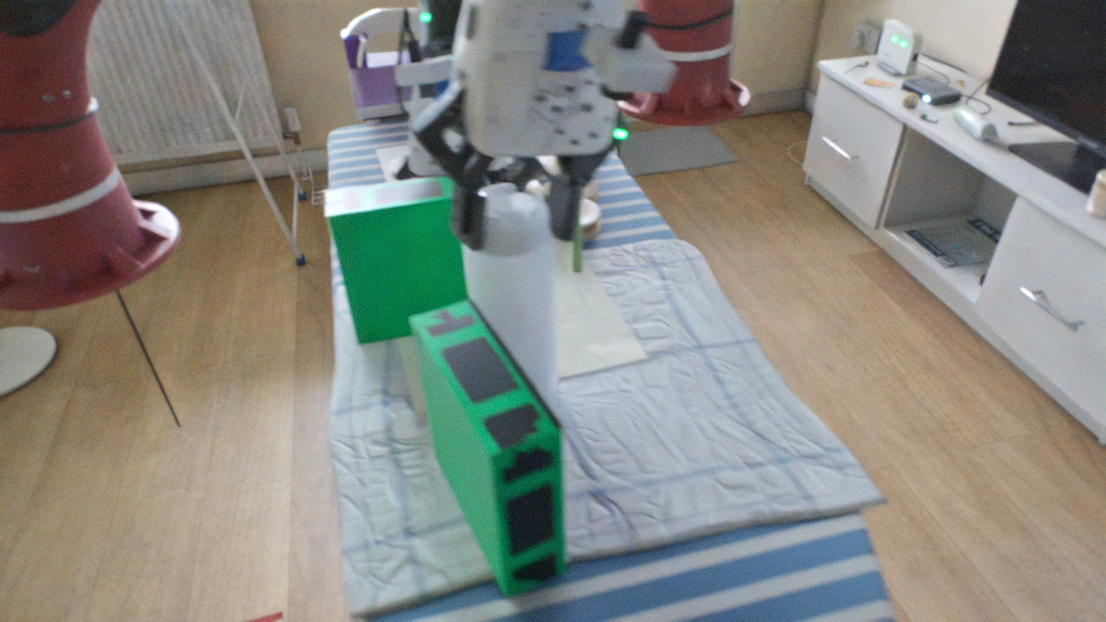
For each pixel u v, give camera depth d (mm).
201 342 2141
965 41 2421
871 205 2416
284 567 1543
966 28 2408
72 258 763
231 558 1564
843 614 471
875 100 2290
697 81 1068
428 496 552
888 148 2287
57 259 757
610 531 524
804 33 3186
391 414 621
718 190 2793
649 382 645
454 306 507
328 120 2897
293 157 2936
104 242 779
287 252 2516
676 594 485
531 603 482
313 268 2434
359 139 1063
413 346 690
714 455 578
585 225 819
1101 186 1656
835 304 2216
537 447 414
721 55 1066
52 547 1596
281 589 1503
